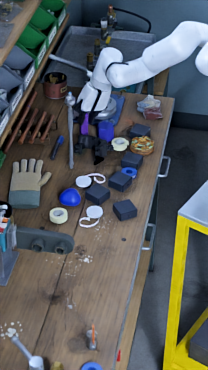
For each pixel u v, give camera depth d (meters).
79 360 1.895
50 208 2.366
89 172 2.519
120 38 3.583
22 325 1.983
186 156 4.132
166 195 3.857
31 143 2.593
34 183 2.432
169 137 4.275
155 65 2.273
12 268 2.145
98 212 2.341
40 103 2.858
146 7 3.930
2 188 2.441
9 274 2.125
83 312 2.023
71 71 3.327
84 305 2.044
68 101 2.352
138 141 2.598
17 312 2.019
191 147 4.201
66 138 2.675
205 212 2.366
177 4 3.888
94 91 2.504
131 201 2.402
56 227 2.295
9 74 2.231
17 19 2.174
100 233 2.277
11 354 1.906
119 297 2.070
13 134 2.610
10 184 2.459
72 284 2.105
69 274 2.136
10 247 2.067
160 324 3.167
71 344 1.935
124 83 2.390
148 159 2.585
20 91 2.234
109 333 1.967
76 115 2.752
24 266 2.158
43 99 2.881
